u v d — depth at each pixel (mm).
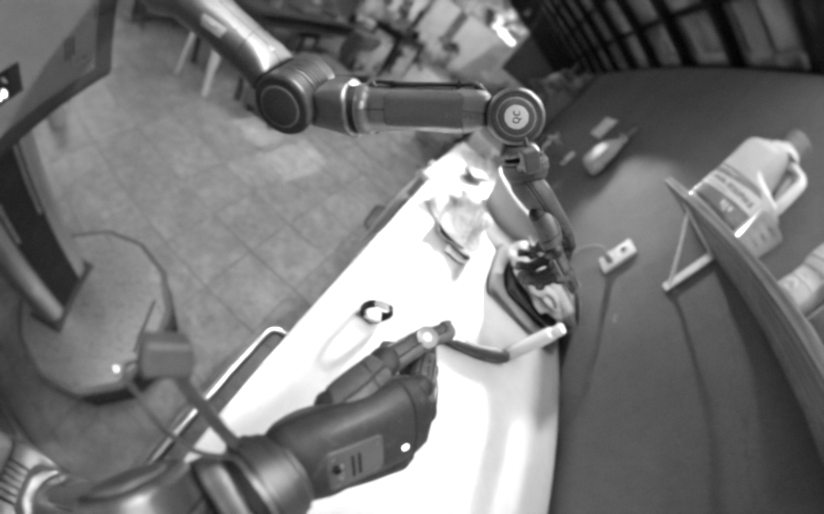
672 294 470
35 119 154
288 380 302
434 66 8009
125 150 1093
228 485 97
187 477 86
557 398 558
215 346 953
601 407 456
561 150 1902
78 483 88
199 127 1500
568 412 518
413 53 7571
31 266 316
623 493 281
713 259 405
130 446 553
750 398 194
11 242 240
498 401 460
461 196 735
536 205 343
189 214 1180
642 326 499
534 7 3788
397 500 273
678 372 352
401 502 274
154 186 1124
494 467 370
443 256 621
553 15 3099
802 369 100
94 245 635
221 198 1342
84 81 222
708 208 323
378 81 346
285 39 3117
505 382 499
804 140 173
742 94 451
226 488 96
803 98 209
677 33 890
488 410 436
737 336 274
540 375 572
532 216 351
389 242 548
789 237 229
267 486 105
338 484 140
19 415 298
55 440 364
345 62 2188
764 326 213
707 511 143
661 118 892
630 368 459
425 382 195
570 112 2432
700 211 338
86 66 209
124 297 640
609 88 1798
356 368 189
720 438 203
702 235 398
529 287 615
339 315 395
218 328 1000
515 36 6395
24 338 342
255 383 278
